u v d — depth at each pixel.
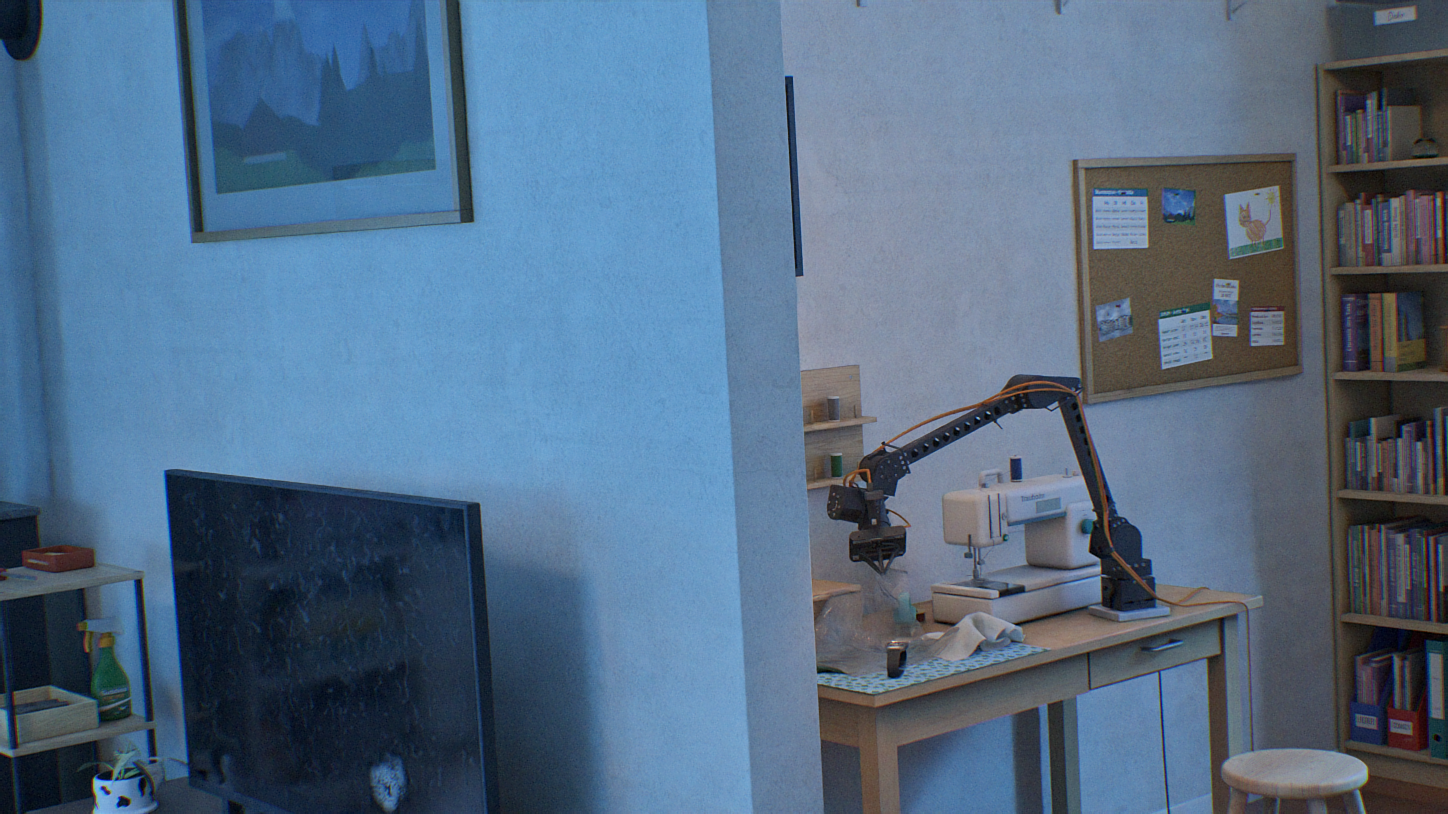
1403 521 5.803
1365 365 5.786
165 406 4.681
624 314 3.338
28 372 5.279
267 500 3.822
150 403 4.740
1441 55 5.426
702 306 3.184
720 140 3.132
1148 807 5.355
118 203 4.765
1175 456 5.382
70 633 5.237
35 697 4.665
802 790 3.280
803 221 4.530
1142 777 5.336
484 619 3.334
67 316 5.054
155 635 4.844
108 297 4.859
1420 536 5.652
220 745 4.077
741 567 3.184
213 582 4.029
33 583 4.422
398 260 3.852
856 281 4.637
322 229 4.001
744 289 3.171
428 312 3.790
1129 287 5.224
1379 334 5.690
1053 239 5.054
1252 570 5.609
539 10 3.433
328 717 3.725
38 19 4.988
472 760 3.365
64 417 5.130
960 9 4.823
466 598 3.330
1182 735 5.436
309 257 4.108
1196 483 5.441
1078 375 5.128
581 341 3.435
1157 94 5.291
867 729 3.944
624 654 3.430
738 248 3.161
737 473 3.173
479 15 3.569
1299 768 4.280
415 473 3.880
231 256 4.362
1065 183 5.076
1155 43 5.279
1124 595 4.436
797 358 3.245
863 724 3.951
